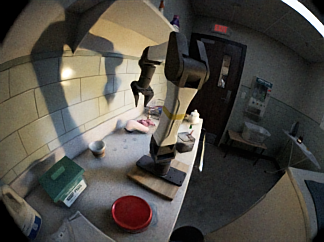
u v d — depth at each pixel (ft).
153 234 0.704
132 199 0.839
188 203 3.645
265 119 5.838
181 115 0.998
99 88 1.527
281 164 5.241
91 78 1.316
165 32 1.688
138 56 2.182
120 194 1.041
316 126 2.662
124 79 2.030
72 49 0.851
